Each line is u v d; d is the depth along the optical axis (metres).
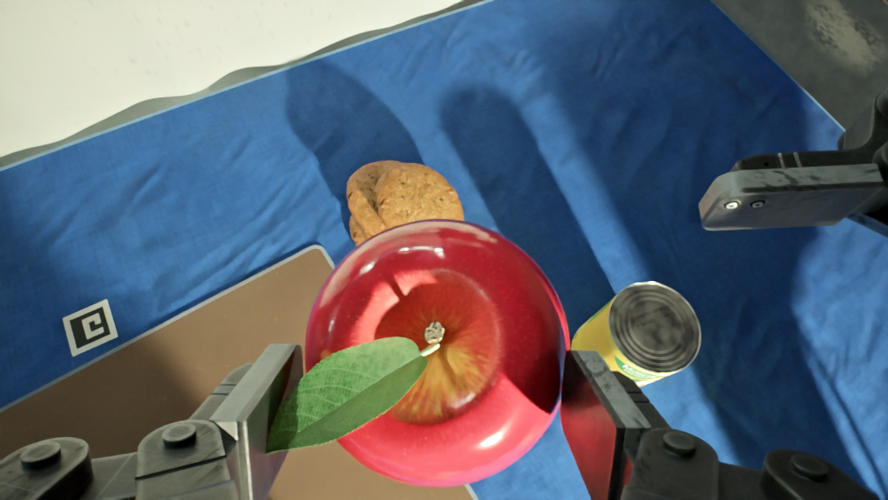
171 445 0.077
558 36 0.666
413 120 0.587
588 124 0.606
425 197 0.472
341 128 0.574
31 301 0.461
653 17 0.699
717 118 0.628
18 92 0.472
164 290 0.477
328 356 0.118
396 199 0.456
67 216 0.500
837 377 0.495
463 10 0.672
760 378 0.488
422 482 0.123
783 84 0.665
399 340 0.119
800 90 0.664
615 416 0.092
